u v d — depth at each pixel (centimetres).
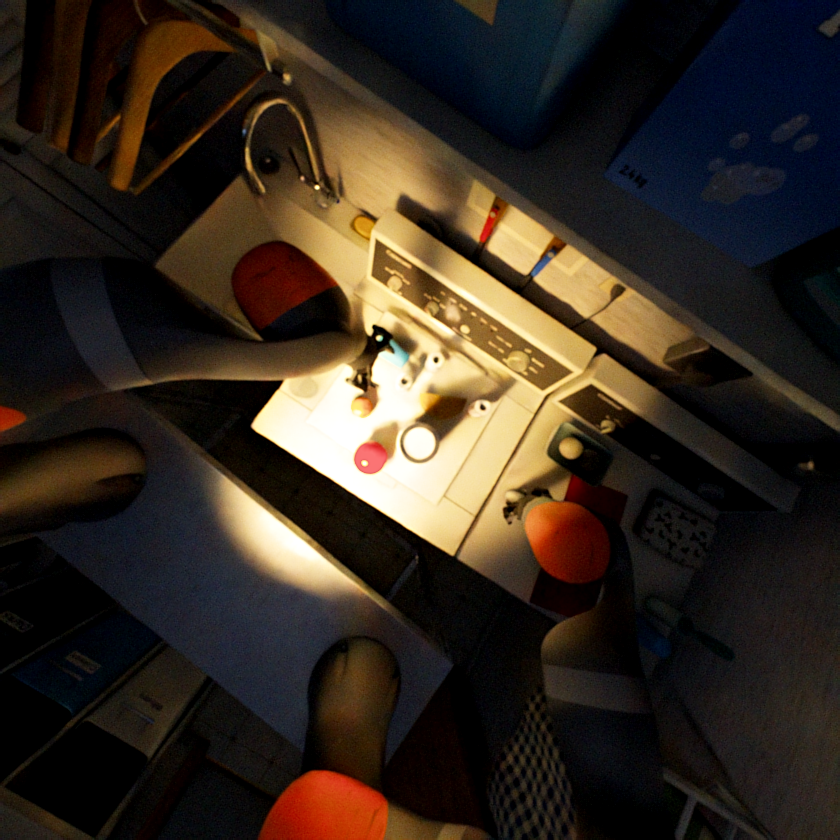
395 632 80.9
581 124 34.5
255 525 80.0
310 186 93.6
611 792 35.0
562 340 78.5
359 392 85.2
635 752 34.4
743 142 33.0
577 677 38.8
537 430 92.4
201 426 164.5
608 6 20.6
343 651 77.6
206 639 75.3
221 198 96.1
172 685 126.3
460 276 77.3
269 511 81.8
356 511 168.9
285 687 76.1
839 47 20.0
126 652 127.3
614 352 91.1
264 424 82.8
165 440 80.0
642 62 36.9
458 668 164.9
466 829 39.5
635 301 71.0
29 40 46.6
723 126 25.8
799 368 33.9
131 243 120.3
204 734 146.8
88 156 52.3
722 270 34.3
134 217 116.3
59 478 61.0
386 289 91.4
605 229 33.0
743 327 33.6
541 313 78.7
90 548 74.7
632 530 92.1
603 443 94.6
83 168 96.4
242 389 169.7
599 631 41.7
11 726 113.6
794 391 34.2
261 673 75.9
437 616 102.8
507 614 162.0
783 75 22.1
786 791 59.7
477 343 89.8
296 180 99.0
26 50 47.0
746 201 29.5
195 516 78.6
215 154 124.7
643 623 84.7
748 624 78.2
